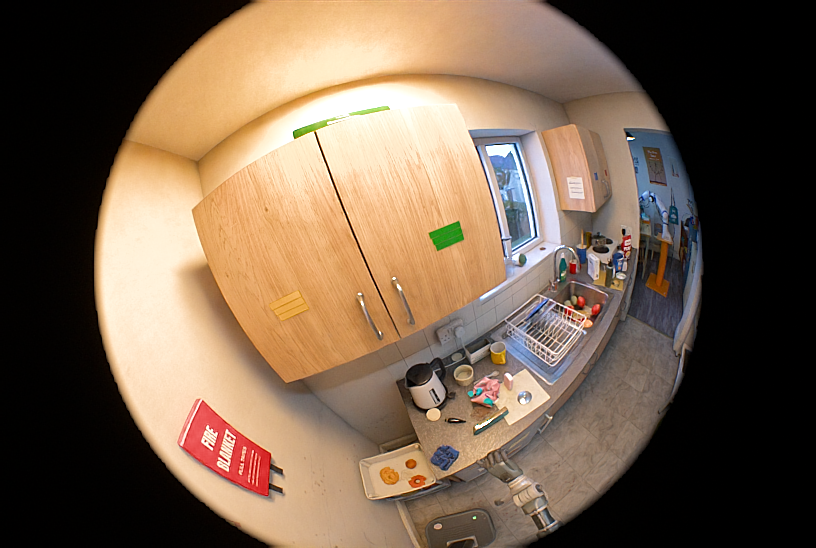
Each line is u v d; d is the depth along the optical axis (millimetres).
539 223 1207
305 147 344
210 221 309
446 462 425
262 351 423
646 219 990
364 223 426
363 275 454
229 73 155
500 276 573
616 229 956
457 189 464
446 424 610
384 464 697
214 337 395
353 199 406
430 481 495
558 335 740
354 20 179
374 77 556
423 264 488
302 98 510
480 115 722
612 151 638
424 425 639
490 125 749
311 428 618
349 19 169
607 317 592
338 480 458
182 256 337
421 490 589
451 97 664
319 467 447
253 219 350
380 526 276
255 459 218
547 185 1000
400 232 453
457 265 517
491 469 272
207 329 376
